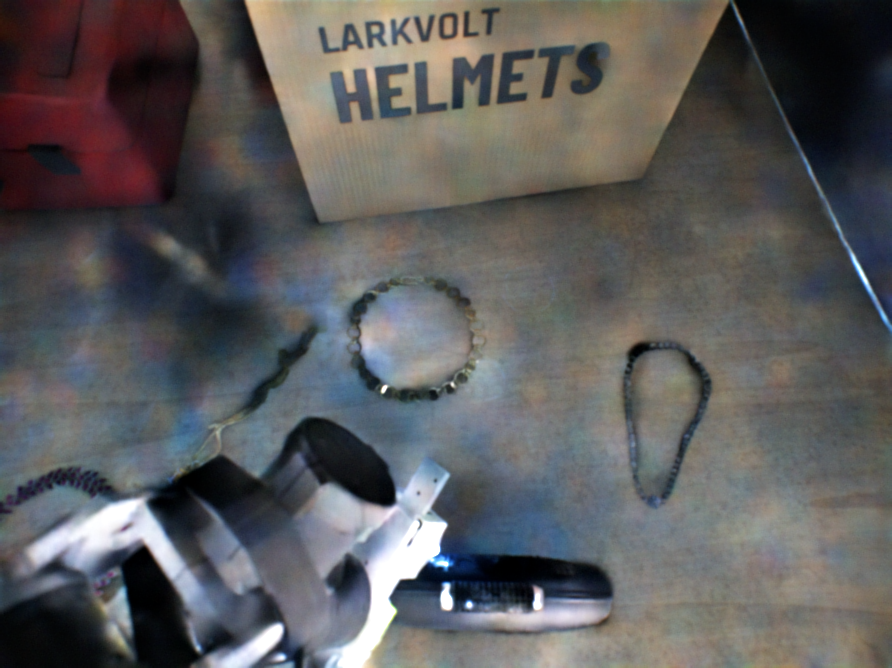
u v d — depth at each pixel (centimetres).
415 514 36.5
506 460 55.6
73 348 60.2
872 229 63.3
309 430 25.6
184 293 63.2
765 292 64.0
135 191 65.5
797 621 49.9
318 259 65.3
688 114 75.6
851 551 52.4
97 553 21.7
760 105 76.5
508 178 65.8
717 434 56.9
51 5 58.7
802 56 72.0
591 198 69.4
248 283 63.8
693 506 53.9
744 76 78.8
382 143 57.3
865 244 64.3
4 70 54.8
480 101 54.5
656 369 59.8
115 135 57.7
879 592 51.1
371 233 66.9
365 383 58.8
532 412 57.7
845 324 62.4
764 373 59.8
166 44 68.9
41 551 19.1
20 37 56.7
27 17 57.8
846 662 48.9
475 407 57.8
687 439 56.1
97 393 58.1
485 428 56.9
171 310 62.3
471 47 48.8
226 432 56.5
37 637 18.5
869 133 63.2
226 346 60.5
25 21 57.6
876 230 62.8
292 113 51.9
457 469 55.1
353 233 66.9
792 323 62.3
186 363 59.6
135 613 23.6
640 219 68.1
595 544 52.4
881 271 62.6
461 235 66.9
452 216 68.1
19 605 18.9
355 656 33.6
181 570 20.5
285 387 58.6
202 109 75.1
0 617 18.5
